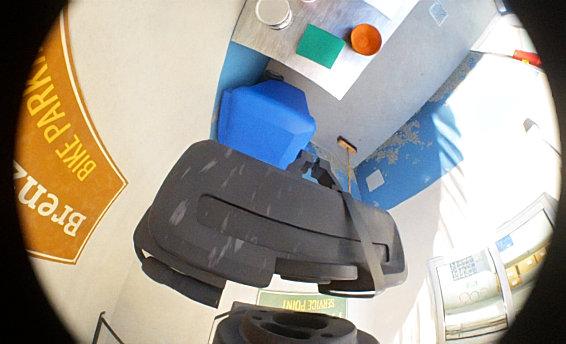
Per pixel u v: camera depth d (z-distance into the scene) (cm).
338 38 32.6
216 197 6.1
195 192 5.7
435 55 61.1
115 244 19.4
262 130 66.4
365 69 97.7
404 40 66.0
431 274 47.8
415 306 39.5
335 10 27.4
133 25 7.4
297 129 63.6
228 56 47.4
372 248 6.7
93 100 7.9
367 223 9.0
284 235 6.5
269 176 8.3
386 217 10.5
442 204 60.4
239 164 7.9
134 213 29.5
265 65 106.4
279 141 69.7
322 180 13.3
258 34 37.4
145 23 9.3
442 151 71.8
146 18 8.7
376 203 124.1
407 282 56.2
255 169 8.2
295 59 43.4
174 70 25.8
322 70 44.8
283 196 7.8
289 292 55.8
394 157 124.2
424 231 65.8
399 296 54.2
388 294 62.4
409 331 29.6
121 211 22.8
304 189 8.8
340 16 28.7
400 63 82.4
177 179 5.6
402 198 97.7
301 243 6.5
